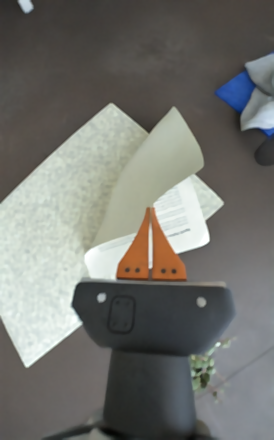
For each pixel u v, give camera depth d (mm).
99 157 289
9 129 360
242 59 279
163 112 287
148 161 210
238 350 200
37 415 231
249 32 288
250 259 219
